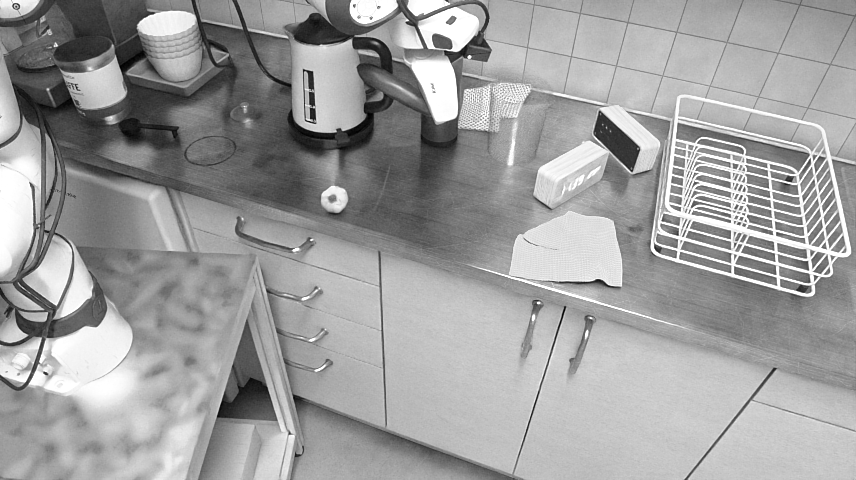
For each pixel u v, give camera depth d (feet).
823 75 3.718
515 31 4.293
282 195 3.568
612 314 3.059
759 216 3.463
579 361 3.375
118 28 4.469
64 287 2.691
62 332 2.800
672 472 4.051
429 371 4.293
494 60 4.506
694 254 3.212
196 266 3.644
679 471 4.013
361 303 4.034
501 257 3.254
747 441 3.548
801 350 2.856
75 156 3.889
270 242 3.949
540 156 3.936
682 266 3.247
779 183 3.820
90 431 2.835
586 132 4.160
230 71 4.621
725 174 3.868
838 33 3.527
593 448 4.199
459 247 3.299
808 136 4.010
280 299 4.377
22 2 1.711
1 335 2.936
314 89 3.683
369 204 3.534
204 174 3.690
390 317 4.020
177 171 3.704
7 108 2.133
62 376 3.002
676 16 3.822
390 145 3.969
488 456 4.832
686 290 3.121
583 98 4.448
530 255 3.264
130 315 3.354
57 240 2.687
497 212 3.519
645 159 3.747
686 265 3.254
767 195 3.725
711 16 3.742
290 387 5.306
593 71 4.280
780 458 3.543
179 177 3.661
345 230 3.382
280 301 4.396
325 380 4.970
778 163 3.845
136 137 3.954
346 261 3.787
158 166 3.735
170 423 2.887
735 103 4.052
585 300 3.063
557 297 3.123
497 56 4.475
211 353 3.192
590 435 4.103
